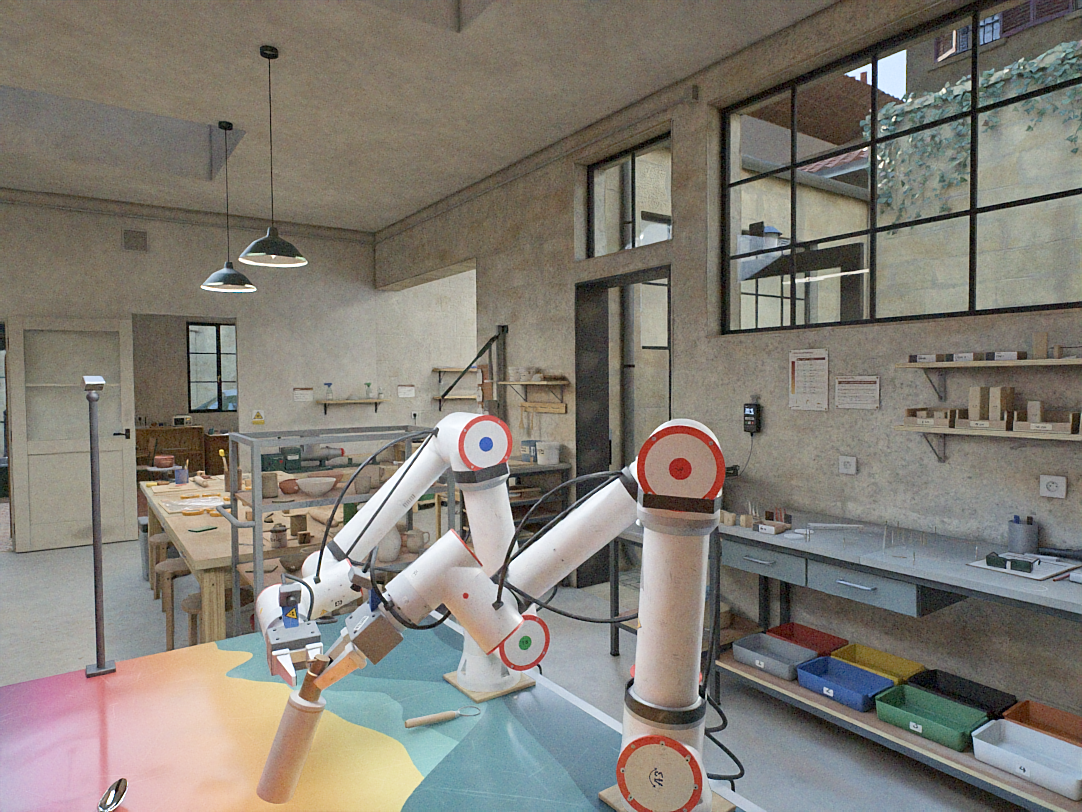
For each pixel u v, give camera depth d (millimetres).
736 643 3102
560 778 1191
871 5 3001
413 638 1845
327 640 1836
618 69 3793
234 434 2692
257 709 1451
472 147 5039
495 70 3793
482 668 1512
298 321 7444
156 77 3847
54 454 6136
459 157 5262
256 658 1720
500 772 1210
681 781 909
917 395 2879
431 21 3297
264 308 7239
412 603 1027
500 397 5591
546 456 4831
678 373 4011
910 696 2638
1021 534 2487
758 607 3580
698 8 3173
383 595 1048
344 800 1133
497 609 1033
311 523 3462
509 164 5441
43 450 6084
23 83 3908
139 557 5841
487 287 5814
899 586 2402
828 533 2842
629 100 4214
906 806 2364
